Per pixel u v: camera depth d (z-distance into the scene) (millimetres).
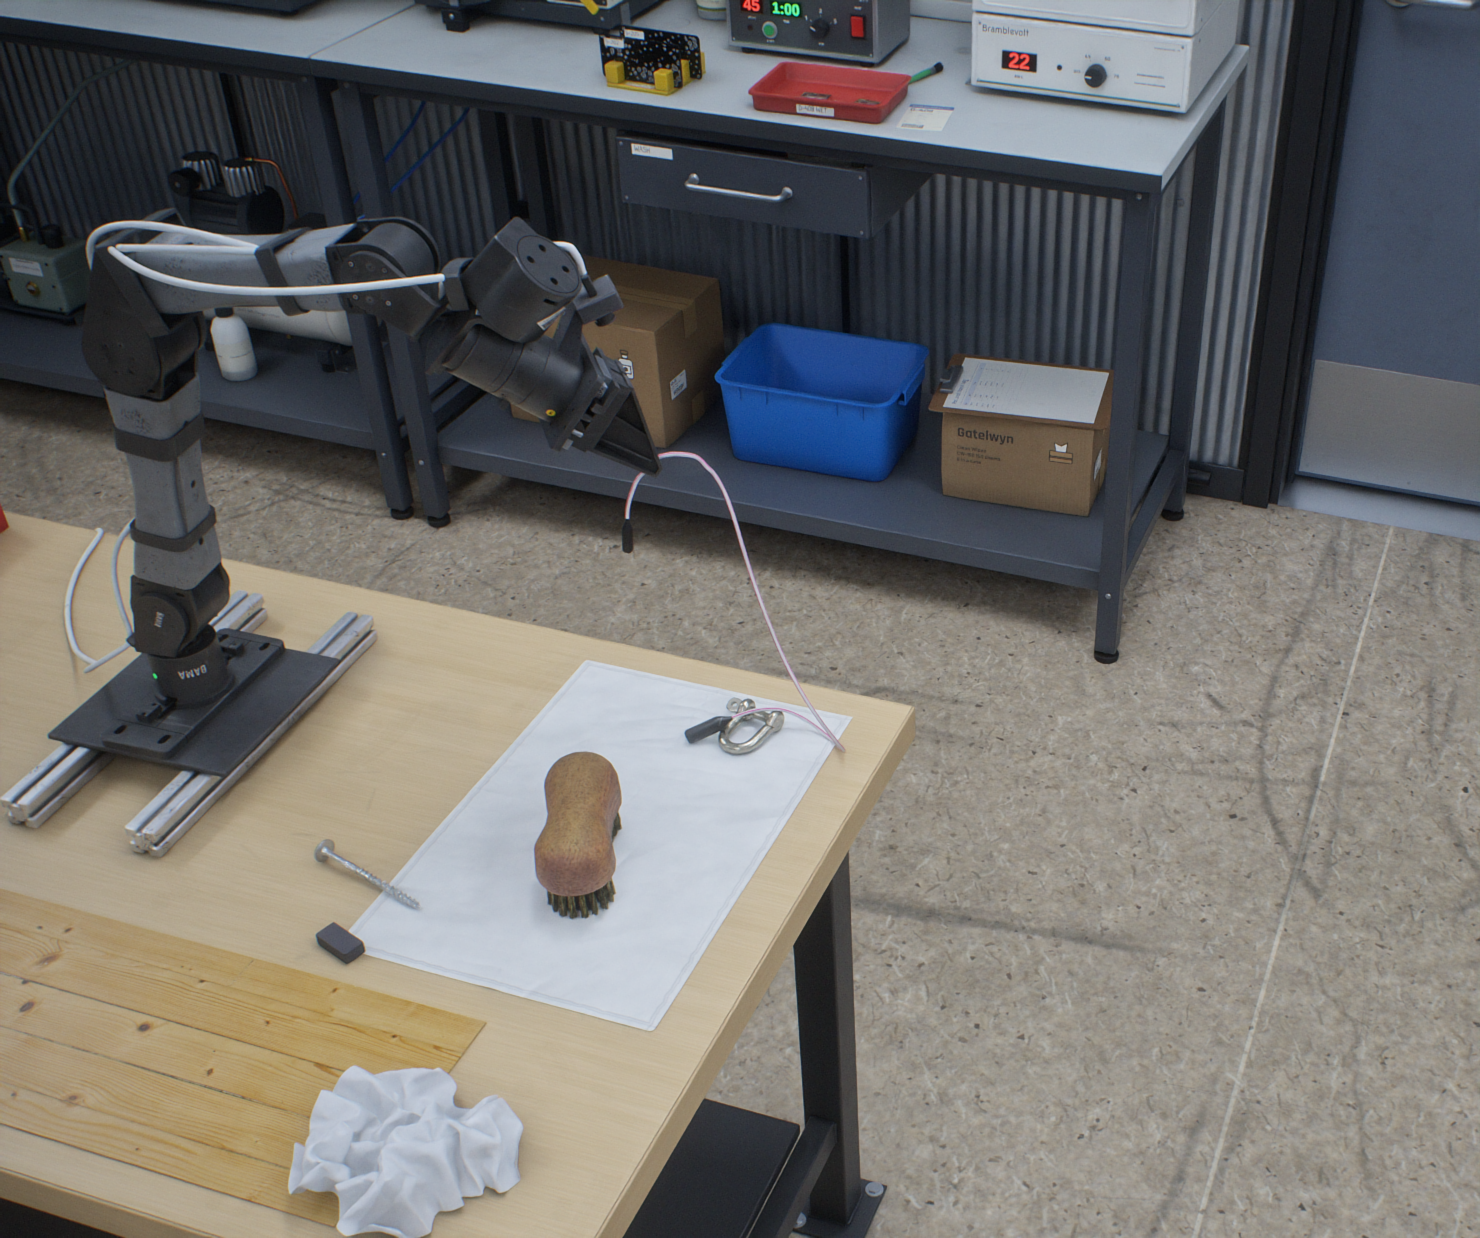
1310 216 3233
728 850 1602
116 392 1470
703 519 3507
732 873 1579
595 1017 1441
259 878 1562
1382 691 3105
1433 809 2855
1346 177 3292
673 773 1688
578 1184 1311
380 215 3072
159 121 3894
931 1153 2289
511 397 1419
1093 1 2673
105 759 1675
